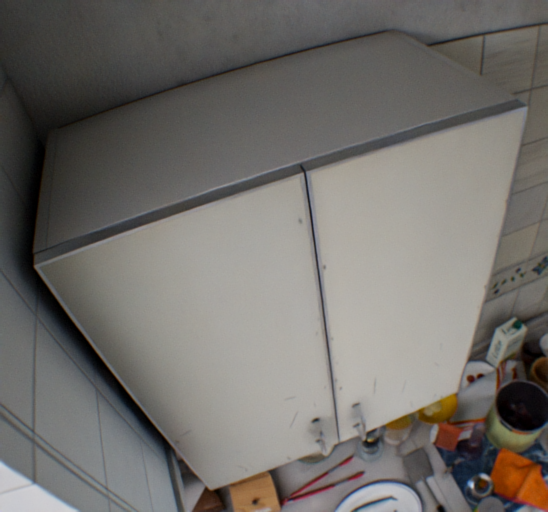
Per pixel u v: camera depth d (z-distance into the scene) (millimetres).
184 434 752
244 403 741
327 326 668
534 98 936
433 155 515
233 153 522
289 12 683
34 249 463
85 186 531
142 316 542
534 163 1078
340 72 633
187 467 1373
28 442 351
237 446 837
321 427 891
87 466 448
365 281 627
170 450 791
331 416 871
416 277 659
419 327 754
